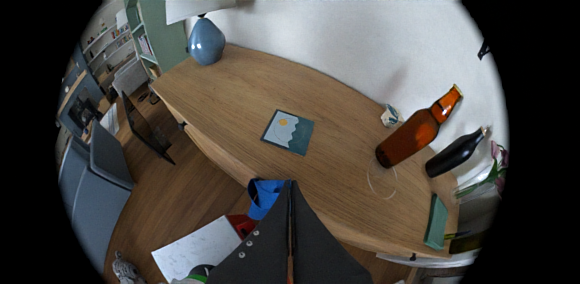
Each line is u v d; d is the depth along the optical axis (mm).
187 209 812
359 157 268
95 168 277
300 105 330
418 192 228
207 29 301
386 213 203
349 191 227
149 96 1380
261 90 347
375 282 540
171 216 747
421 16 104
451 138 240
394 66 278
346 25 275
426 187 235
